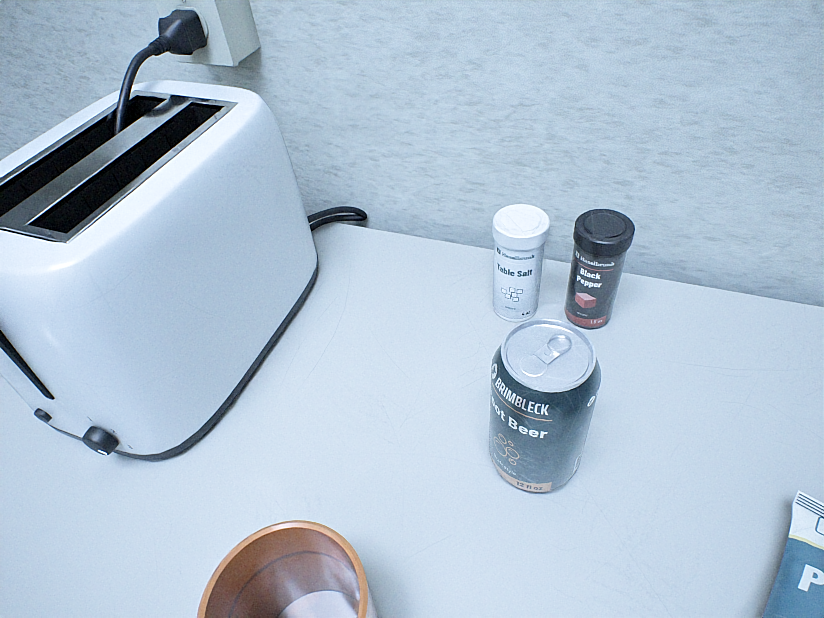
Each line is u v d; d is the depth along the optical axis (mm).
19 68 694
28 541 401
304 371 494
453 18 466
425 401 461
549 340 339
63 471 440
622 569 358
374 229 634
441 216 616
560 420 326
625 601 344
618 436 425
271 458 434
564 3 429
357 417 455
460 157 556
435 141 553
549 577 357
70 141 420
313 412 462
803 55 398
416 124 548
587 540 372
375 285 567
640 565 359
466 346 500
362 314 539
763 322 494
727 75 423
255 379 491
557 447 347
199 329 408
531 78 477
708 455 409
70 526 407
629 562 360
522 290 485
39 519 412
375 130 570
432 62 499
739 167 466
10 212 354
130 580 376
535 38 454
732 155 462
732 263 529
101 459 445
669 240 536
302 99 576
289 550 311
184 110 446
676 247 539
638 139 480
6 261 320
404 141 566
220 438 451
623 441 422
